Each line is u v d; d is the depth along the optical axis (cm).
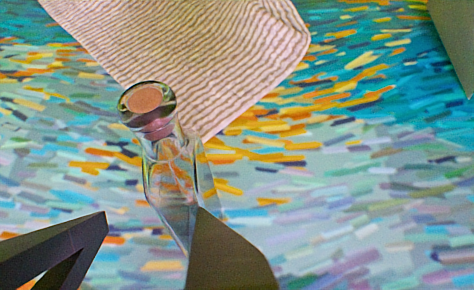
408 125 31.2
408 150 29.6
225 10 40.6
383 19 40.2
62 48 41.8
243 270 7.6
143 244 26.6
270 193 28.3
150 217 27.9
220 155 30.9
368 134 30.9
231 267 7.8
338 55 37.3
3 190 30.5
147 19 43.3
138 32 41.9
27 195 30.0
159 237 26.8
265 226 26.7
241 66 36.9
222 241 9.6
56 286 11.2
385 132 30.9
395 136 30.6
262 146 31.1
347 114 32.4
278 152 30.6
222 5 41.1
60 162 31.8
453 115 31.4
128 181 30.0
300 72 36.2
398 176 28.3
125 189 29.6
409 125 31.1
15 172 31.5
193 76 36.6
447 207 26.4
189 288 7.0
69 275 11.7
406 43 37.5
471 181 27.5
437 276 23.6
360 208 26.9
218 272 7.6
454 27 33.6
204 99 34.5
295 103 33.8
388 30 39.0
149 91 14.8
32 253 9.9
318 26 40.4
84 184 30.2
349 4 42.5
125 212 28.3
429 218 26.0
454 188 27.3
